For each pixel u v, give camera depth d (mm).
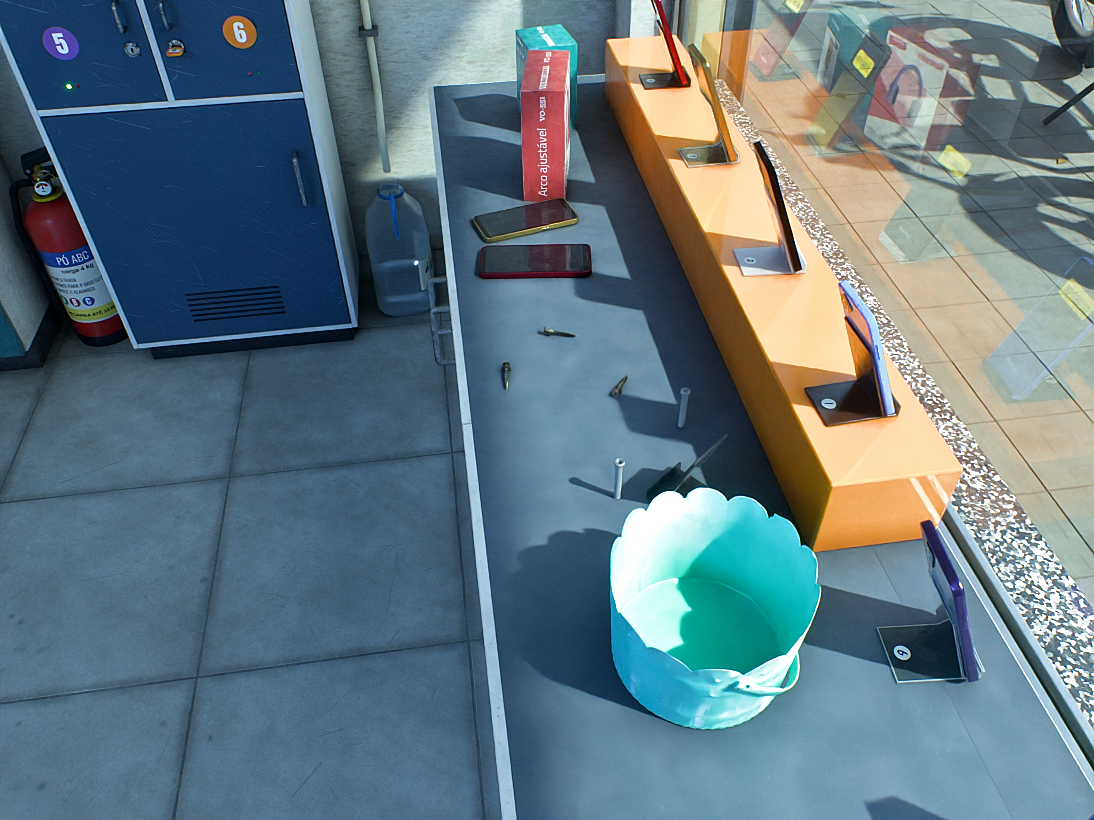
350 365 2026
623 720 797
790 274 1115
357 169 2070
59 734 1381
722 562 885
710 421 1079
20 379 2001
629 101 1545
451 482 1760
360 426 1879
